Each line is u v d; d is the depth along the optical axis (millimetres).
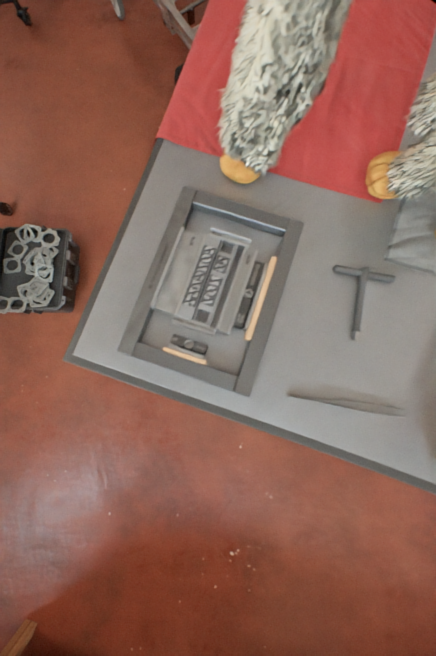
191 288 295
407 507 1107
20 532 1099
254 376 287
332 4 205
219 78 364
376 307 315
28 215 1316
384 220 332
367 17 376
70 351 311
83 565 1079
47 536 1096
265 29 196
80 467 1134
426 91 254
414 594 1062
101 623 1051
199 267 299
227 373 288
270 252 326
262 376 303
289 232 313
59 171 1353
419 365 304
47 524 1102
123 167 1356
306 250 327
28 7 1436
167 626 1047
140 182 345
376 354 306
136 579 1071
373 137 349
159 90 1423
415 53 367
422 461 289
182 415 1165
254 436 1150
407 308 315
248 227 332
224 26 375
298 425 295
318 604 1056
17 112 1403
